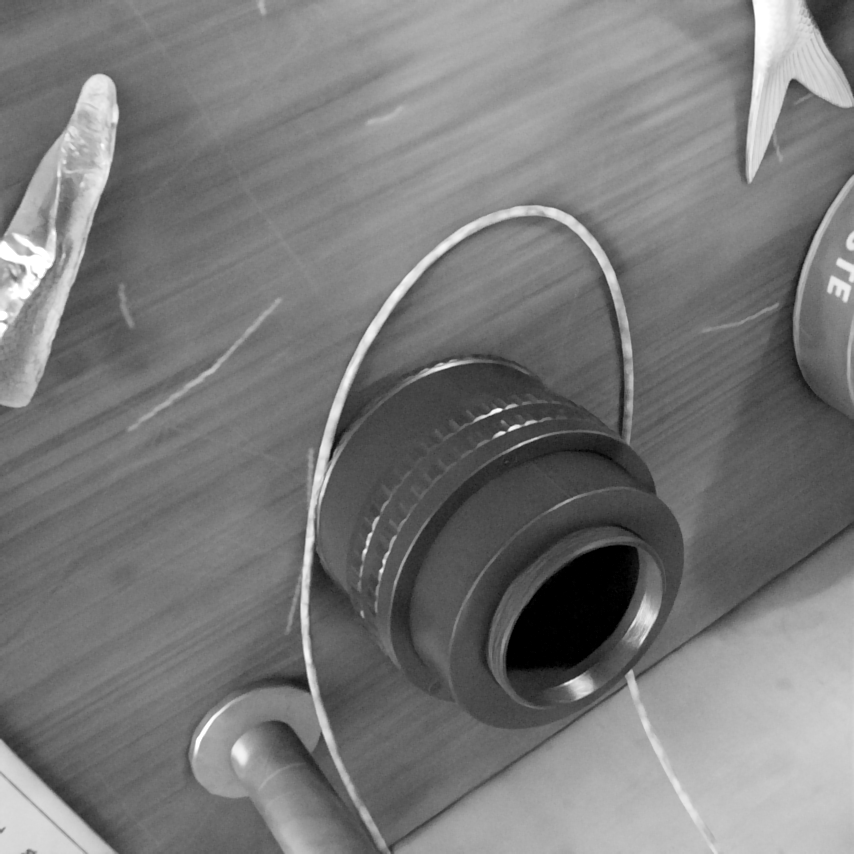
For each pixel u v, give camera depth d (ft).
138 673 0.909
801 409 1.259
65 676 0.871
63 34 0.701
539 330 1.012
